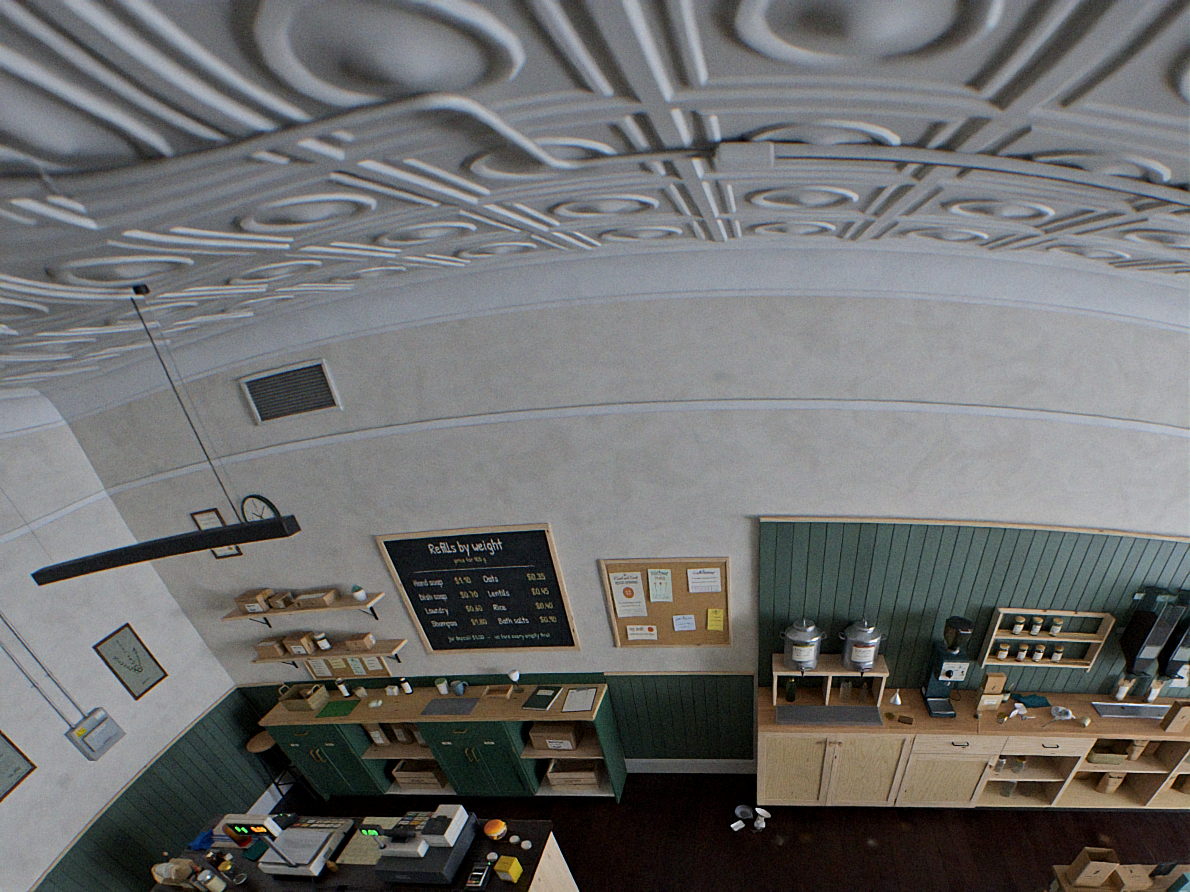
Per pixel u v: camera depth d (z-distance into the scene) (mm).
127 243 731
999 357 2219
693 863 3708
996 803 3924
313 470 2631
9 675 2144
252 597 3030
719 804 4129
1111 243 1362
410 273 1814
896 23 407
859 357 2266
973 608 3181
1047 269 1862
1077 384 2267
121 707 2873
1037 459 2547
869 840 3835
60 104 431
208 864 2561
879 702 3479
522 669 3675
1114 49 422
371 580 3156
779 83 563
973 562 2961
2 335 1072
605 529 2927
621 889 3553
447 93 496
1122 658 3383
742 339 2230
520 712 3507
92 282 867
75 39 375
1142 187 777
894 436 2518
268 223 839
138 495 2626
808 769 3678
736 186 1110
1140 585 2986
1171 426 2336
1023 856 3696
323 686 3648
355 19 366
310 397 2337
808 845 3811
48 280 818
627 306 2133
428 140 632
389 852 2427
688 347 2259
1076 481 2610
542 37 428
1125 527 2767
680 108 635
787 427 2512
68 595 2444
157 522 2771
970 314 2099
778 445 2577
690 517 2869
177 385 2206
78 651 2551
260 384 2258
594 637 3470
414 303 2047
